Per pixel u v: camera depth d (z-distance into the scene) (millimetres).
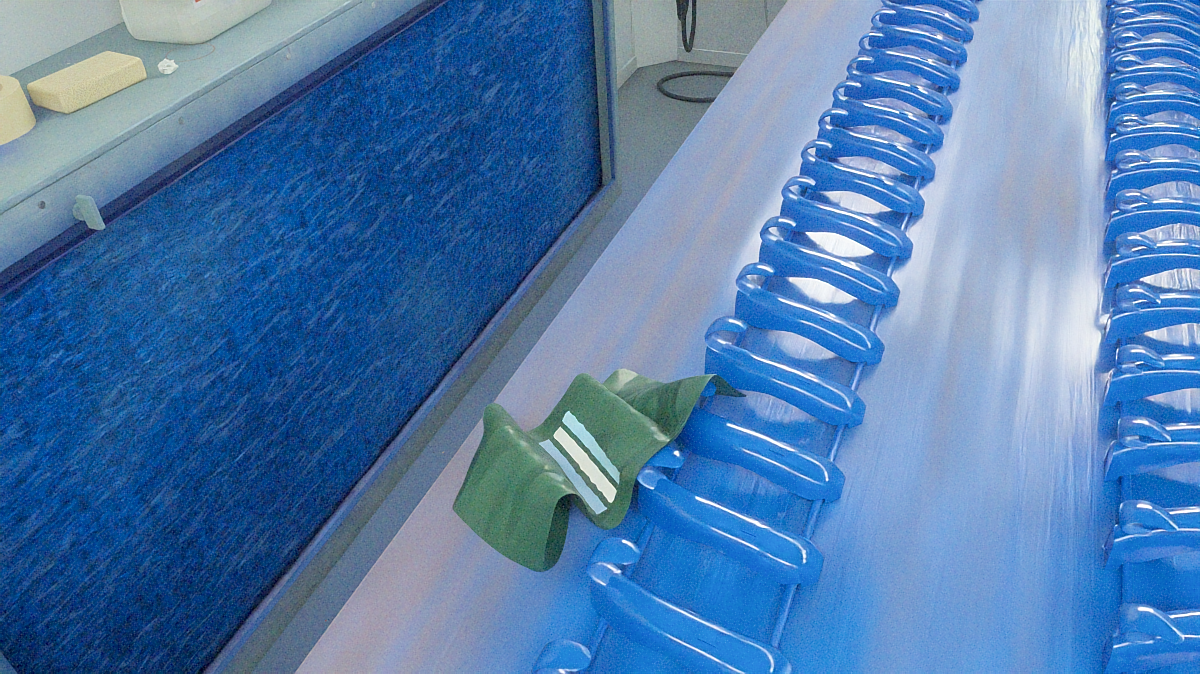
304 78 1473
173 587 1435
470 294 2133
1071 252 1085
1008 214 1156
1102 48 1536
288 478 1646
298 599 1655
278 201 1478
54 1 1327
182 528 1427
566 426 877
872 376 934
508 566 773
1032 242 1105
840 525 789
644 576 759
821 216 1098
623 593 695
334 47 1445
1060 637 696
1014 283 1044
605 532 796
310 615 1658
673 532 770
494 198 2146
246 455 1530
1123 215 1078
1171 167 1143
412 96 1761
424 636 725
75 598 1264
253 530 1586
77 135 1119
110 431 1263
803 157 1203
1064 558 751
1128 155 1133
